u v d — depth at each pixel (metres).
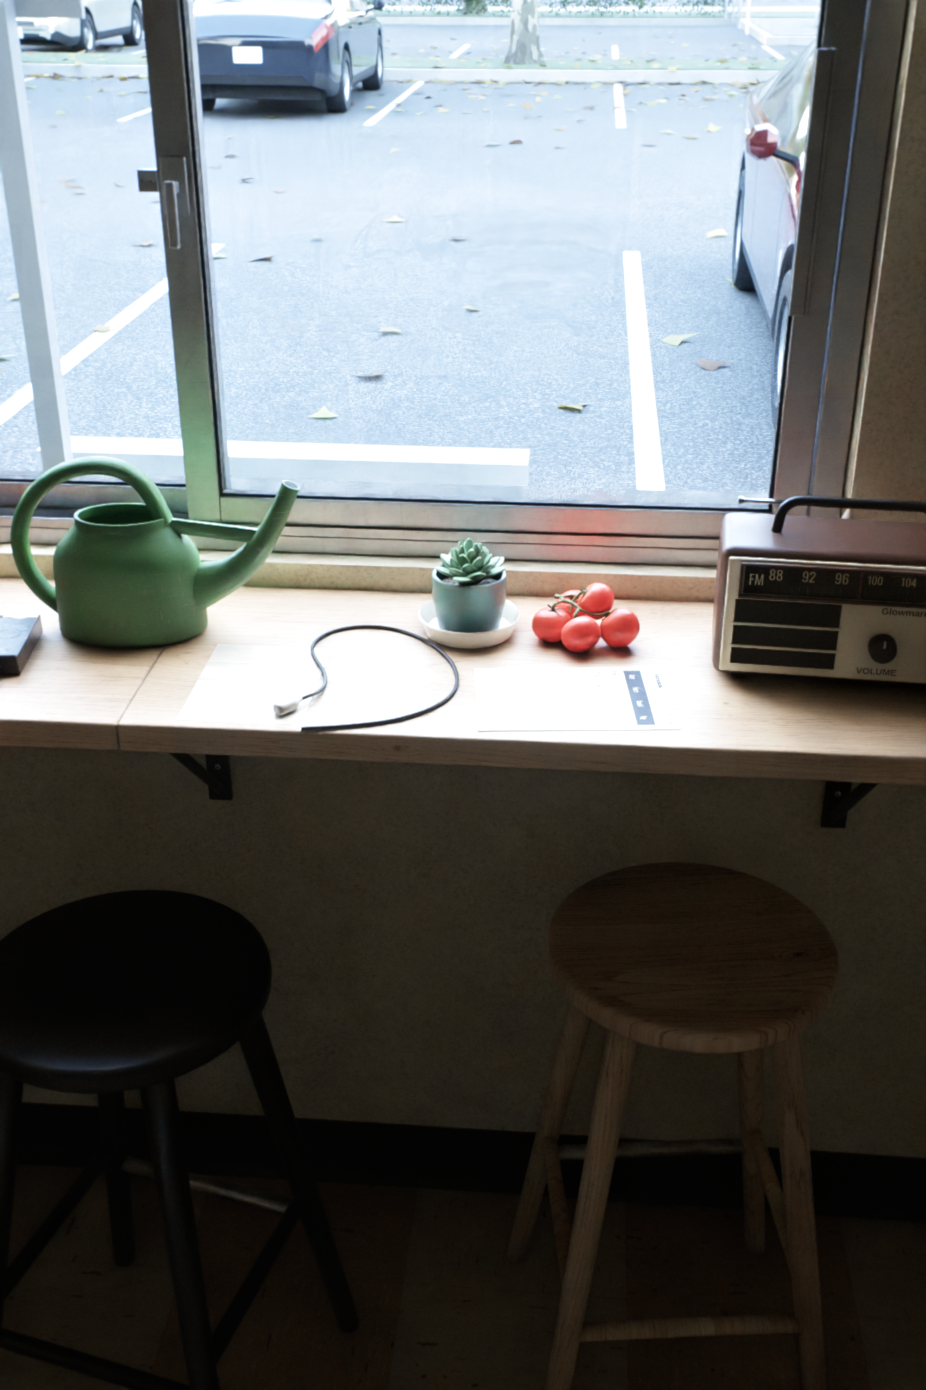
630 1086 2.078
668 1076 2.064
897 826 1.851
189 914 1.670
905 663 1.496
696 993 1.548
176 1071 1.463
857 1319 1.980
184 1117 2.170
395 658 1.593
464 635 1.597
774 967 1.587
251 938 1.629
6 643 1.573
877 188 1.542
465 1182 2.180
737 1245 2.089
